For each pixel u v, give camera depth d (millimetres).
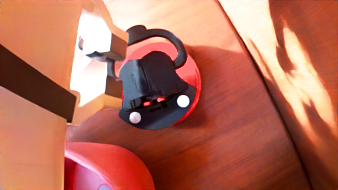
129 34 185
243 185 208
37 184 76
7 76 61
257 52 188
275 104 207
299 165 203
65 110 89
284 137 205
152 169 218
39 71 80
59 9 87
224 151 211
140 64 172
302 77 125
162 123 174
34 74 72
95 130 224
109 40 130
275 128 206
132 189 134
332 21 73
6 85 61
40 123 79
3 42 67
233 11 190
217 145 211
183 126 215
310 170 190
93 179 215
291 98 161
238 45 210
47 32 82
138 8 220
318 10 78
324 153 140
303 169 203
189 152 214
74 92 105
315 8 79
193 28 214
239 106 209
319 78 105
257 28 157
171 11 216
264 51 169
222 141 211
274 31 132
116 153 172
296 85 140
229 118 210
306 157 187
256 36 169
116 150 183
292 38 113
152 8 218
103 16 123
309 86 121
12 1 68
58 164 86
